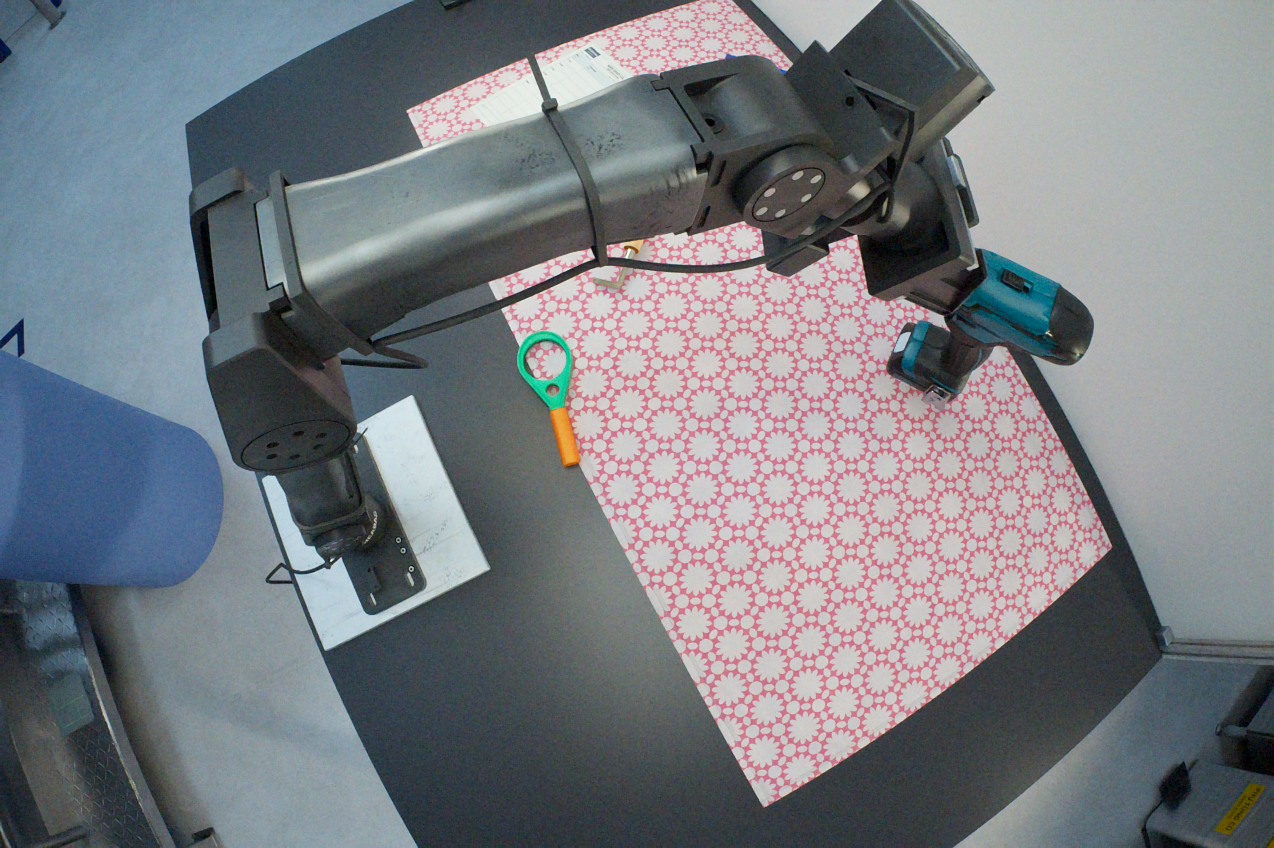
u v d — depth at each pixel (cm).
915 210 31.3
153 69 177.0
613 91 21.8
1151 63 32.5
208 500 128.7
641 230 24.4
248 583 130.6
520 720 55.9
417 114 73.5
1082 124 42.8
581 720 55.9
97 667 108.1
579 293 66.6
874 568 59.3
